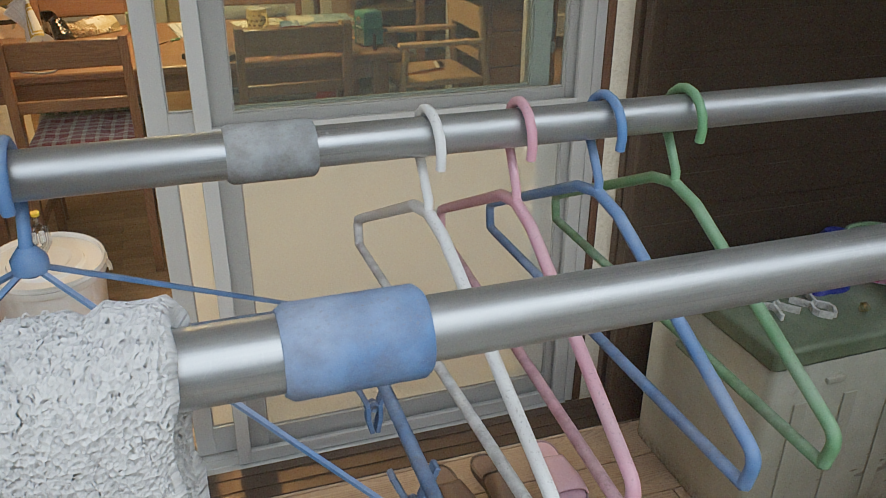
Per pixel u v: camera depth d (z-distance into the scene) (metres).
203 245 1.747
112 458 0.259
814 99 0.604
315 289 1.841
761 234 1.980
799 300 1.654
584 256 2.002
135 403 0.257
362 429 2.010
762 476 1.654
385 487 1.881
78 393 0.250
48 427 0.249
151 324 0.263
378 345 0.286
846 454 1.718
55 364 0.253
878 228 0.368
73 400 0.249
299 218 1.756
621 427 2.088
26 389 0.248
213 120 1.599
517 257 0.740
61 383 0.250
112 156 0.458
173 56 2.799
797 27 1.758
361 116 1.669
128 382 0.256
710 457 0.495
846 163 1.973
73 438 0.250
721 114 0.581
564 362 2.131
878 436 1.721
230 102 1.595
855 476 1.764
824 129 1.905
